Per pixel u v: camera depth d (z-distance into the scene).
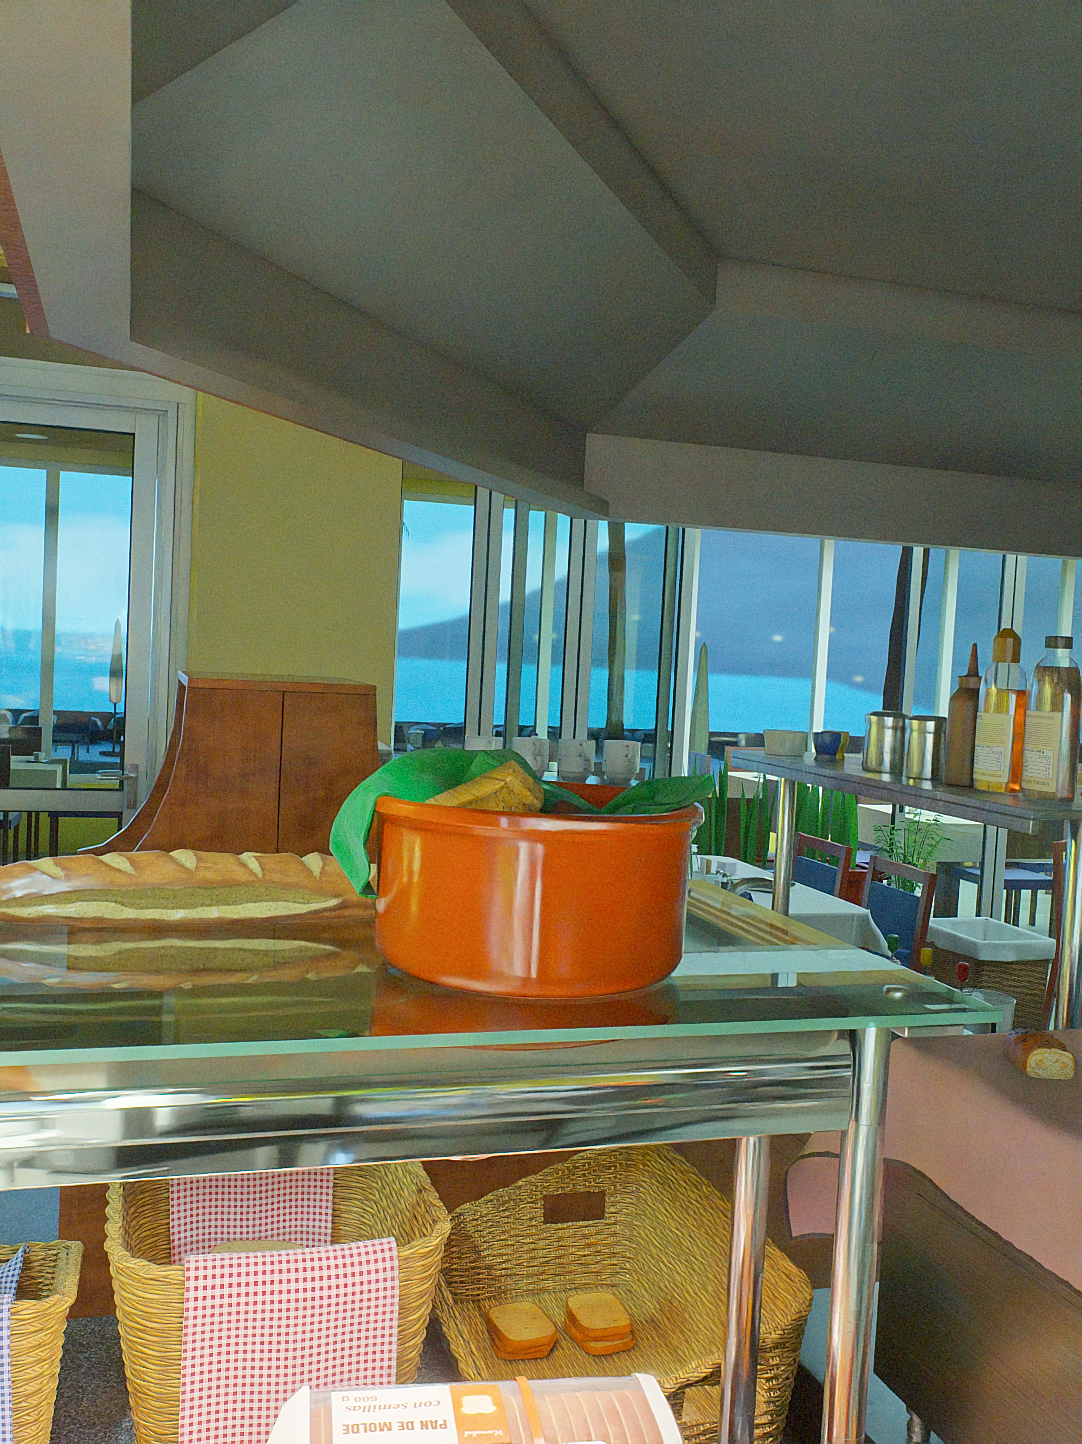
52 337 1.228
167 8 1.050
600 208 1.825
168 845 2.598
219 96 1.250
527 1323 1.404
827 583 11.177
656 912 0.837
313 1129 0.779
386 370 1.821
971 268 2.364
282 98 1.297
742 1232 1.064
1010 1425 1.041
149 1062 0.760
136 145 1.252
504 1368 1.365
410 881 0.833
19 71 0.636
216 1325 1.069
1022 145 1.804
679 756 5.815
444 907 0.816
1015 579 6.281
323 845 2.690
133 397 5.018
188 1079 0.760
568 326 2.120
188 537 5.115
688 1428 1.156
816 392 2.601
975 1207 1.072
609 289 2.074
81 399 4.957
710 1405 1.316
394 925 0.848
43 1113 0.733
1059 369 2.635
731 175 1.970
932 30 1.493
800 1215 1.266
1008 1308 1.046
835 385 2.591
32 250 0.939
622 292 2.109
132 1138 0.748
